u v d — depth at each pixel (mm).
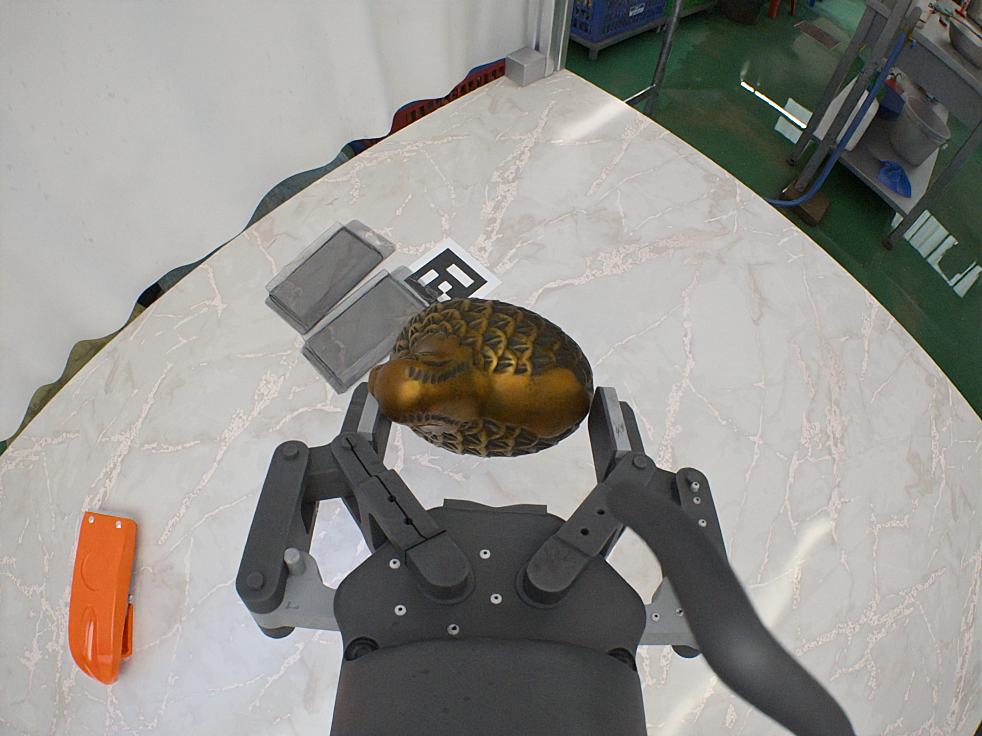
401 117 1232
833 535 370
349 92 487
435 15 473
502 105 578
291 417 412
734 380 430
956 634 316
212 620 339
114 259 408
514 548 137
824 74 2183
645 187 523
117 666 291
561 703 81
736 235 500
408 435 407
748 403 421
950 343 1459
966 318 1514
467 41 559
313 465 160
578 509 142
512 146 545
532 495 389
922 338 1462
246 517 376
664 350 442
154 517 371
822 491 387
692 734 308
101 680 285
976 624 316
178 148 368
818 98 2052
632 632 118
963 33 957
